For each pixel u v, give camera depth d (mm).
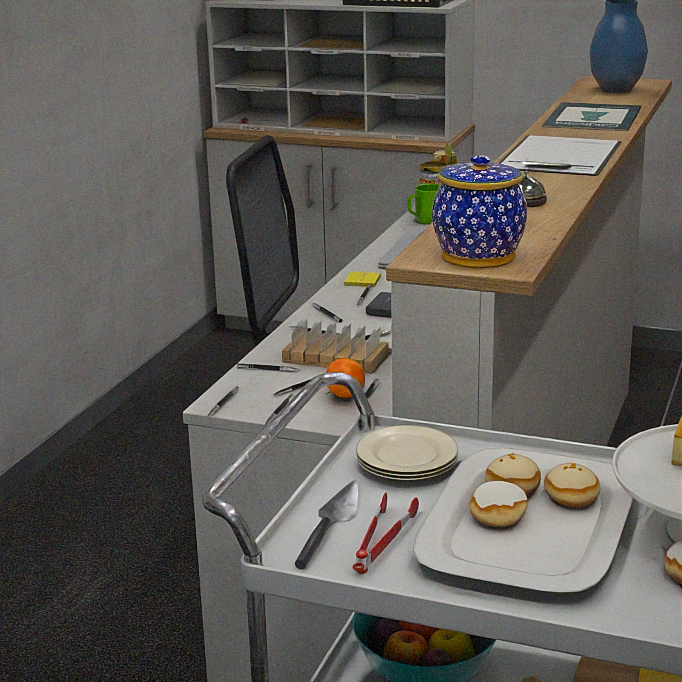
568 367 2953
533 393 2589
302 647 2596
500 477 1891
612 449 2020
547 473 1905
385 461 1995
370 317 2934
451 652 2044
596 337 3309
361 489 1958
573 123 3177
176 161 4480
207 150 4587
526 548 1775
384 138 4387
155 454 3944
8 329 3643
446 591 1696
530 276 2153
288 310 4709
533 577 1683
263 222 3551
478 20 4427
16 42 3525
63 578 3308
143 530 3523
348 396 2496
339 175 4439
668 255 4489
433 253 2278
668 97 4294
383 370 2652
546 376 2704
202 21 4545
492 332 2192
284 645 2611
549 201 2564
